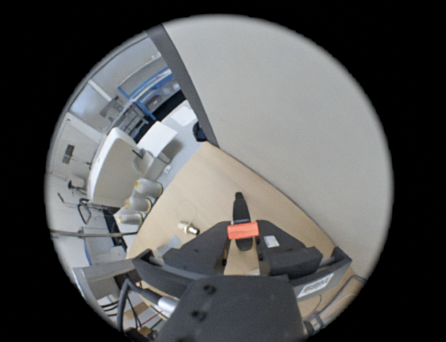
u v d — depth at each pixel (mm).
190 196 279
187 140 503
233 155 280
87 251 505
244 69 55
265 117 101
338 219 109
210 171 282
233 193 257
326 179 93
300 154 106
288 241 67
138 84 1239
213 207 260
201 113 185
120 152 256
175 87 1668
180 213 275
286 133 98
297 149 104
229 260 223
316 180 112
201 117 202
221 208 256
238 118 136
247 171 262
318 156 83
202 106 159
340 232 118
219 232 99
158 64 1104
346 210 80
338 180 74
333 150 59
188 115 555
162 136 422
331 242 163
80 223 789
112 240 1407
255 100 87
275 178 214
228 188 263
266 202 237
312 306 100
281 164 157
